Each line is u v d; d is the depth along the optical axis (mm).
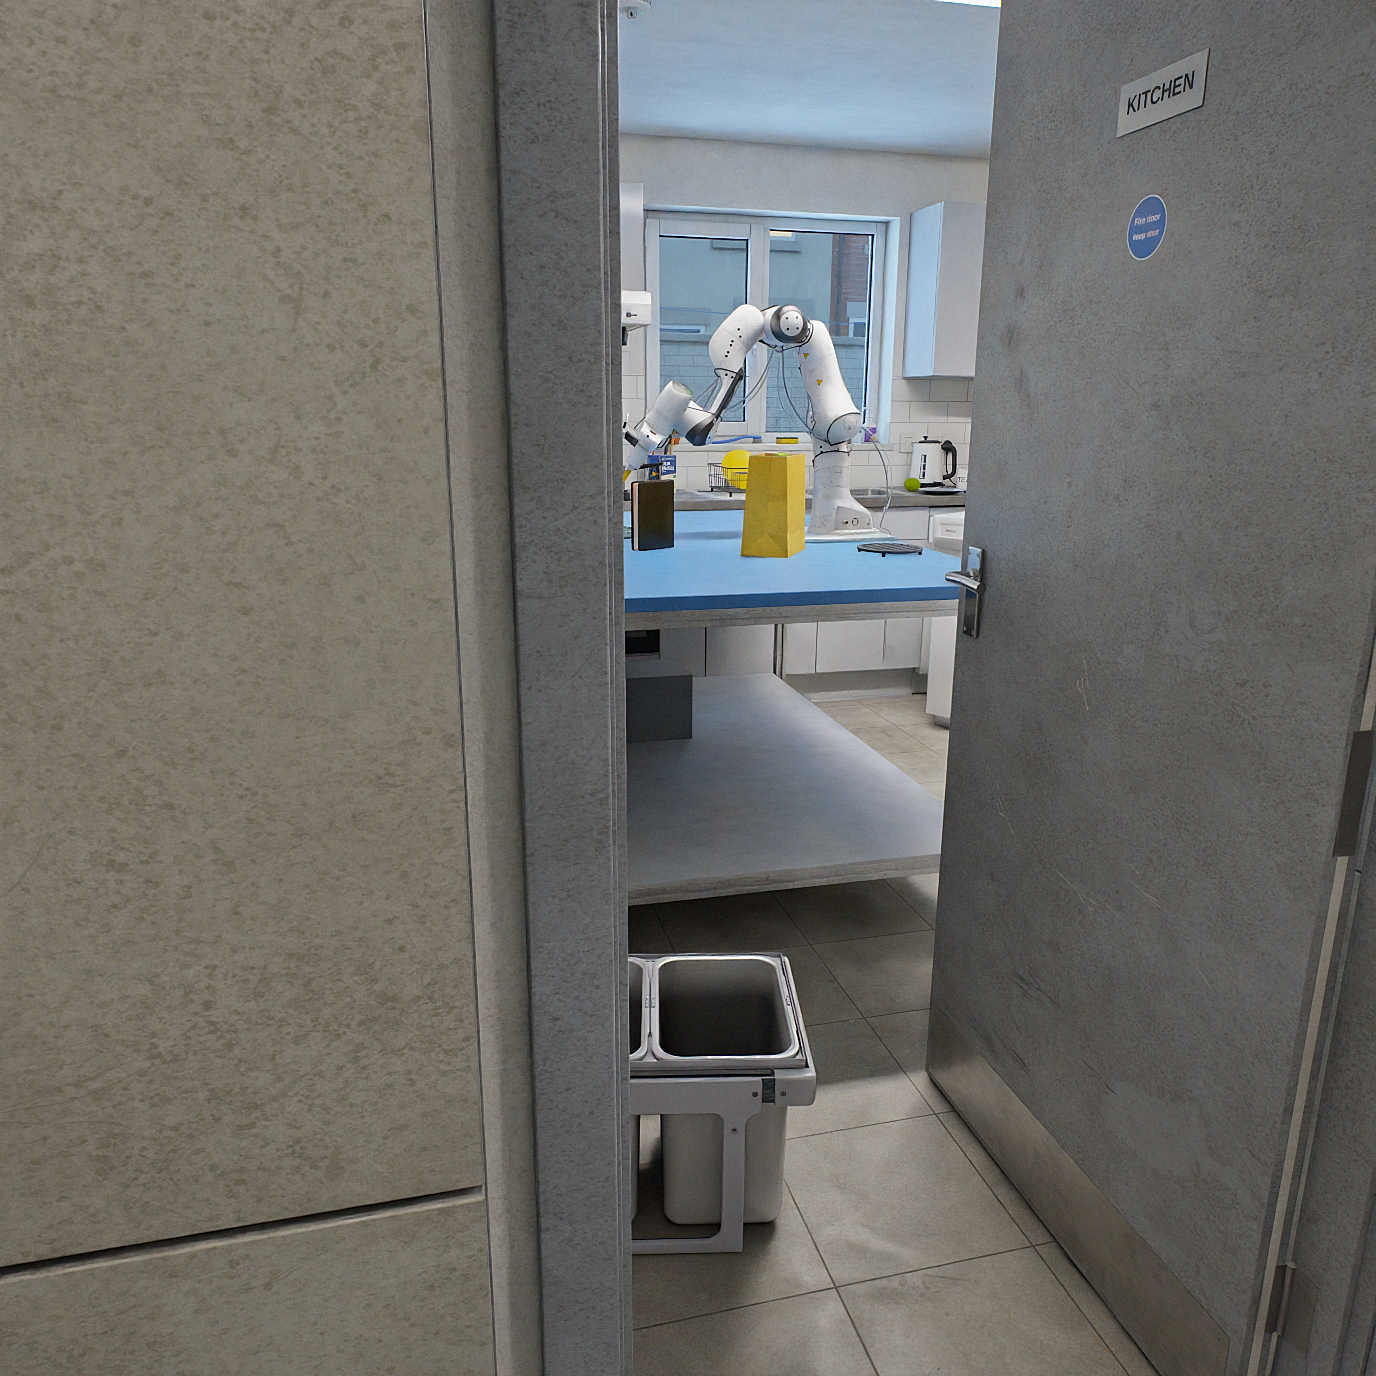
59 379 373
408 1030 468
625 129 4404
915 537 4609
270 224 377
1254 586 1198
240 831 428
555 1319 874
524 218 660
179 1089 448
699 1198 1677
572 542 718
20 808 405
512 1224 858
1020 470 1646
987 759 1796
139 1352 474
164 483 389
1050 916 1638
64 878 415
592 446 705
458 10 636
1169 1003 1380
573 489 709
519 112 644
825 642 4626
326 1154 473
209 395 386
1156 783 1380
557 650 734
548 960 791
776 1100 1587
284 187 375
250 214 375
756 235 4819
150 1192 457
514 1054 820
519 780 766
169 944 432
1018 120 1596
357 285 389
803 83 3763
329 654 419
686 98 3955
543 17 635
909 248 4878
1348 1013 1170
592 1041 818
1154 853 1392
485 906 784
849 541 3167
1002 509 1704
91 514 386
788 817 2797
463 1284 508
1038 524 1607
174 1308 473
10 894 412
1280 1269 1270
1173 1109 1385
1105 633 1465
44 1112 436
